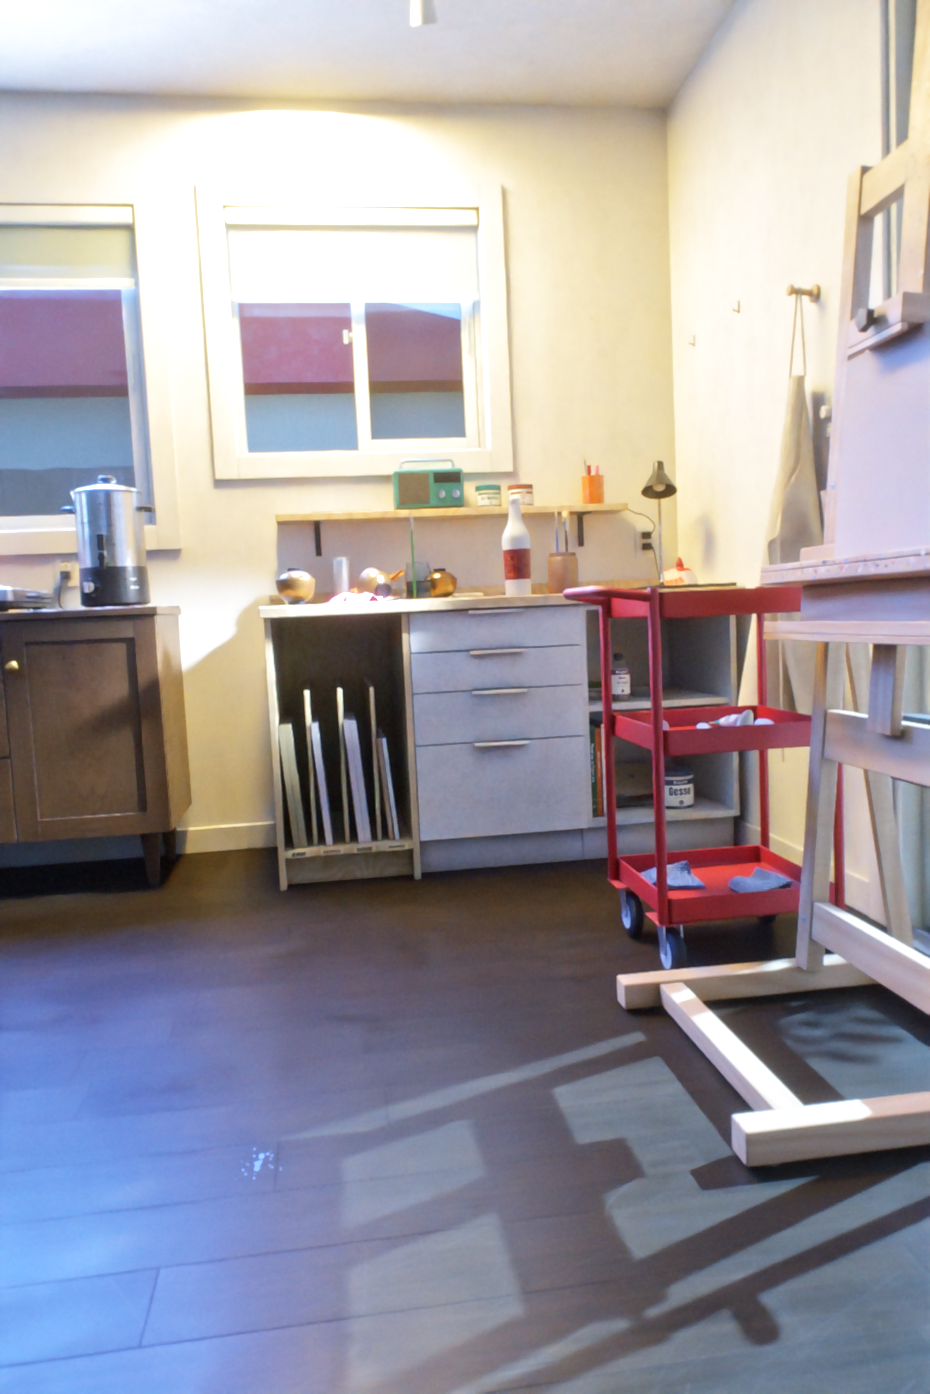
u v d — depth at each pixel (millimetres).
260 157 3098
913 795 2141
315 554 3216
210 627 3188
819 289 2348
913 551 1352
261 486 3176
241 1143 1405
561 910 2427
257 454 3210
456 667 2743
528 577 2773
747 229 2715
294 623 3212
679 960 1907
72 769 2726
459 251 3217
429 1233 1180
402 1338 1011
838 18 2205
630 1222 1183
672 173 3239
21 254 3035
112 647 2716
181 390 3119
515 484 3182
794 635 1676
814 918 1793
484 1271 1108
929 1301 1029
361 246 3173
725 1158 1310
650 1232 1163
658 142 3267
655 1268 1099
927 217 1473
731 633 2868
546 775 2803
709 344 3018
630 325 3301
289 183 3101
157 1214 1244
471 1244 1156
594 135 3236
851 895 2340
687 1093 1489
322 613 2651
